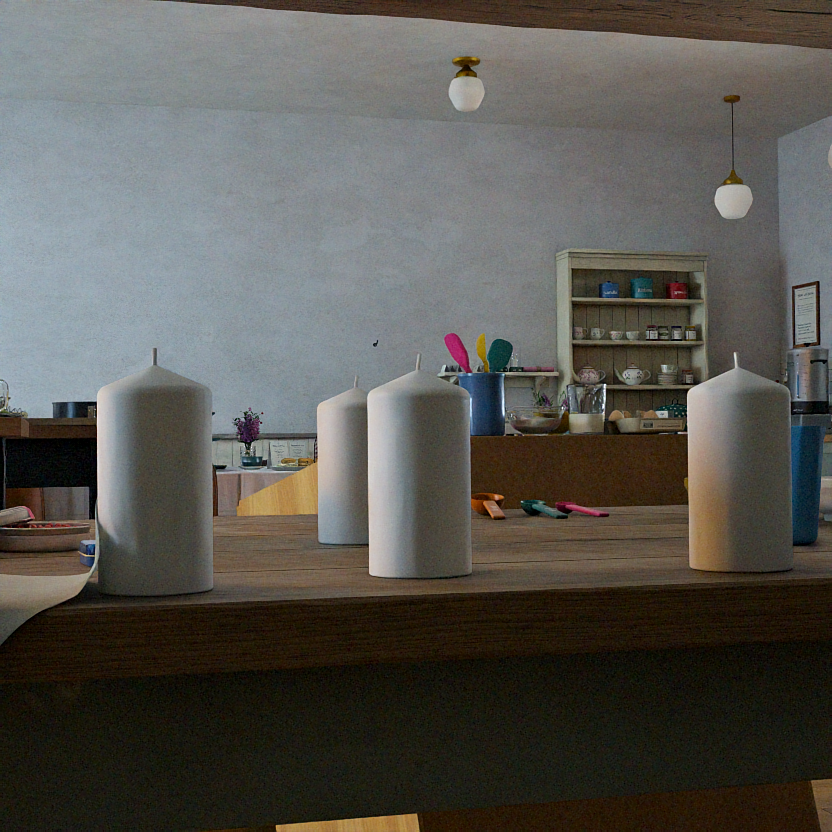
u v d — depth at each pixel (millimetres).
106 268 8073
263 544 1192
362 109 8310
